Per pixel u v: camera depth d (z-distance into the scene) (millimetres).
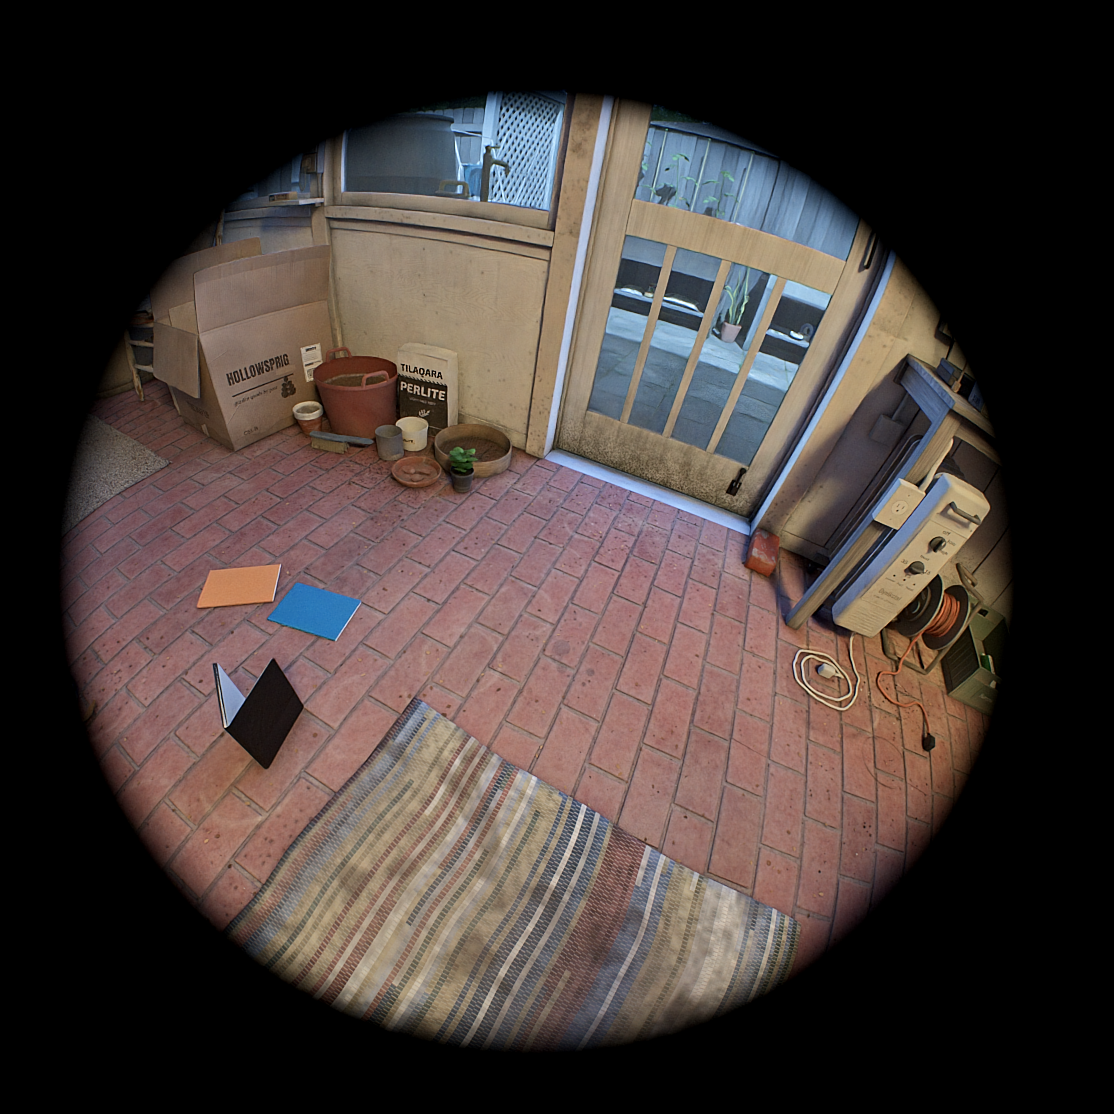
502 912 707
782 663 1207
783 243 1092
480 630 1149
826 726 1070
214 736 844
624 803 880
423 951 645
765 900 761
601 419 1715
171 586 1097
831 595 1458
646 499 1713
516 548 1401
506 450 1814
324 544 1295
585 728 992
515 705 1010
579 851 796
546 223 1284
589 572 1367
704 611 1314
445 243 1431
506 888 736
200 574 1143
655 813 872
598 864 782
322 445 1653
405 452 1720
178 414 1746
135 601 1041
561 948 676
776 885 782
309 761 850
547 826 822
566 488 1690
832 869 809
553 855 786
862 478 1326
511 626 1173
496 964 646
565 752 945
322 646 1046
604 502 1658
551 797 864
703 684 1122
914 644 1336
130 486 1364
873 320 1026
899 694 1174
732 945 692
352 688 981
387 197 1414
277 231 1648
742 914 734
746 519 1705
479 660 1083
